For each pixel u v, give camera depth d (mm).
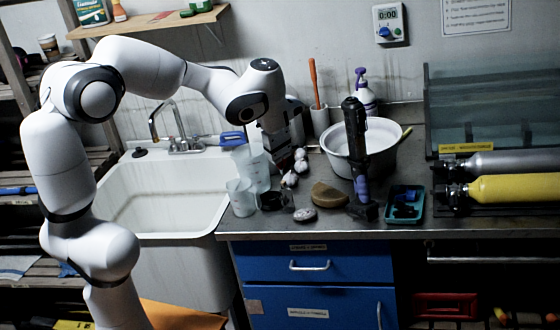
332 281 1665
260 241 1648
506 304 1729
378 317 1642
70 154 1078
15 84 1781
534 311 1685
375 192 1665
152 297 1909
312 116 1996
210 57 2056
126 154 2292
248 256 1688
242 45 2005
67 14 2047
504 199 1452
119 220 2187
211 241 1733
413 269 1913
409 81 1937
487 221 1453
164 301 1907
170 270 1812
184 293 1862
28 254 2464
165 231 2346
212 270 1784
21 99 1806
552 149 1534
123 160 2248
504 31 1785
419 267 1926
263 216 1662
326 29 1908
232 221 1669
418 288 1840
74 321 2503
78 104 1014
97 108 1030
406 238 1495
